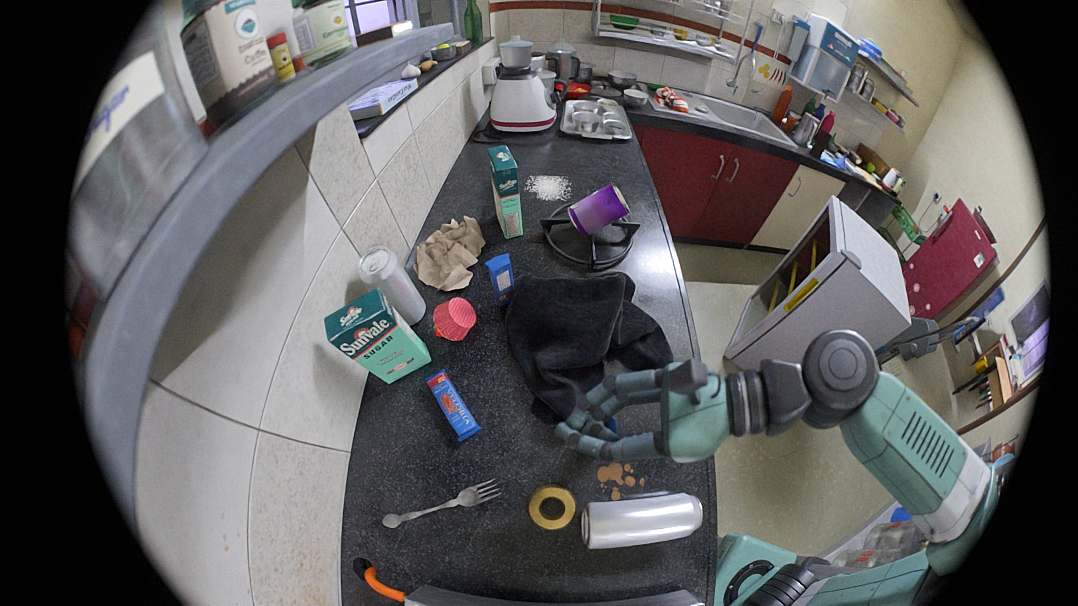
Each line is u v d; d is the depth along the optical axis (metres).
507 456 0.368
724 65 1.230
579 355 0.413
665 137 1.177
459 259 0.539
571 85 1.151
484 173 0.756
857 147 1.368
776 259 1.759
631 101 1.081
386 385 0.415
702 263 1.696
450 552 0.274
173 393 0.077
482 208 0.668
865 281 0.587
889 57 0.644
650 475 0.353
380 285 0.371
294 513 0.184
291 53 0.166
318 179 0.282
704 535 0.288
